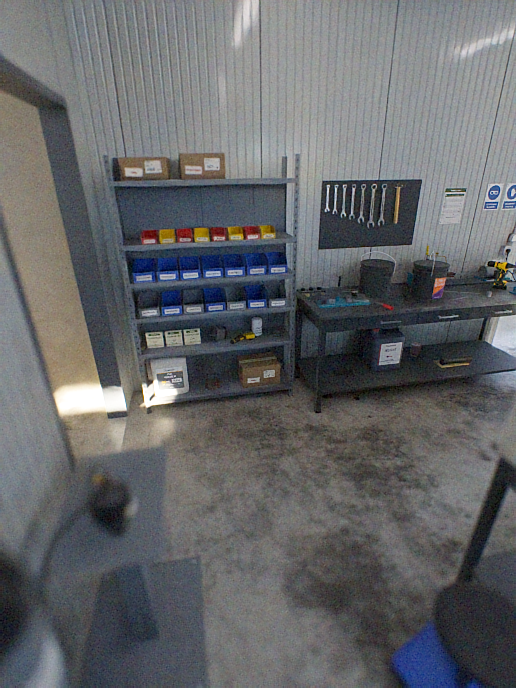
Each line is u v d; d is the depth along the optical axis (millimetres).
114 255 2864
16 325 1281
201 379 3360
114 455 1462
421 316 2841
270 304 2911
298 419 2971
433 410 3055
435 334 3795
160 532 1141
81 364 3186
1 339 1172
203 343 3030
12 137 2425
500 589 1538
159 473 1370
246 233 2802
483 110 2941
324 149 2836
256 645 1538
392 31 2590
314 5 2441
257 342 3033
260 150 2752
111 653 1507
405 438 2737
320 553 1913
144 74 2422
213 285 3081
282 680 1427
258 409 3105
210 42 2418
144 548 1092
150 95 2477
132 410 3116
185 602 1690
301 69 2582
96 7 2234
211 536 2013
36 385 1394
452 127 2951
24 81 1530
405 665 1387
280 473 2435
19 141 2441
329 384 3078
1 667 613
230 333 3214
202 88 2517
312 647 1528
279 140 2748
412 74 2732
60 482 1530
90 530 1150
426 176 3080
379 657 1491
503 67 2833
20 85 1567
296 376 3563
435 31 2641
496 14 2668
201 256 2884
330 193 2973
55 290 2887
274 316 3311
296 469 2466
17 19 1520
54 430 1522
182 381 3083
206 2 2326
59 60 2061
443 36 2664
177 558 1898
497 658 1104
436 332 3787
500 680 1058
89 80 2378
